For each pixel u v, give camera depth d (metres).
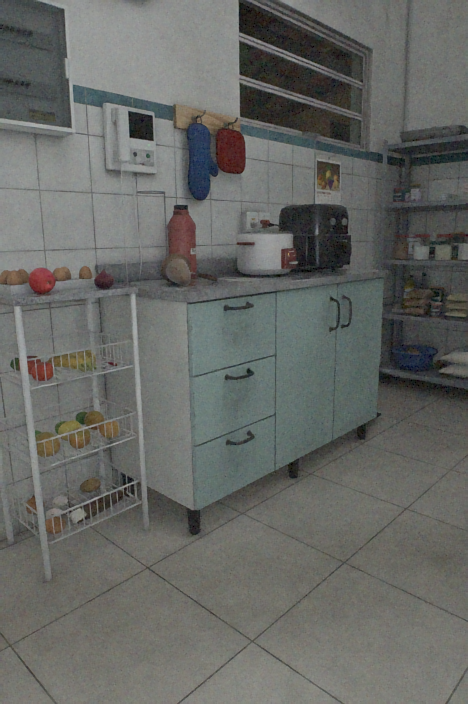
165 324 1.652
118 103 1.844
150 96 1.938
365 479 2.181
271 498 2.035
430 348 3.498
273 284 1.805
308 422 2.127
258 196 2.465
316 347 2.088
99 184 1.838
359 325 2.320
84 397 1.877
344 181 2.988
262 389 1.869
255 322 1.785
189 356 1.599
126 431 1.775
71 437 1.599
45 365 1.490
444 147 3.098
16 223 1.642
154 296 1.651
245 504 1.992
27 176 1.645
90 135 1.783
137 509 1.964
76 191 1.777
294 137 2.597
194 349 1.591
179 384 1.655
